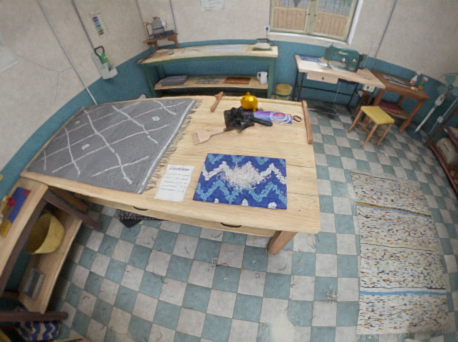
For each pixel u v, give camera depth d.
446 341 0.681
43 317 0.738
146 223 1.512
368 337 0.877
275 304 1.112
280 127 0.998
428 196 1.539
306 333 0.968
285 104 1.152
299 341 0.939
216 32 1.995
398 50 1.588
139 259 1.317
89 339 0.881
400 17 1.229
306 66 1.782
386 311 0.963
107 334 0.930
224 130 0.994
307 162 0.836
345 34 1.775
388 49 1.636
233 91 2.853
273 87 2.663
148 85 2.491
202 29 1.967
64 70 1.105
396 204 1.507
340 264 1.244
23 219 0.702
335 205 1.557
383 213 1.463
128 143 0.948
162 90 2.918
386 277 1.120
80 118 1.239
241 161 0.823
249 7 1.644
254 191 0.727
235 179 0.765
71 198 1.389
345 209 1.527
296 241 1.386
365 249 1.284
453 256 1.099
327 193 1.636
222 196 0.717
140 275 1.238
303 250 1.338
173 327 1.016
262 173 0.778
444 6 0.854
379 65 1.875
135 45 1.916
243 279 1.232
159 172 0.831
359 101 2.434
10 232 0.636
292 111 1.101
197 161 0.861
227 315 1.078
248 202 0.699
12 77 0.673
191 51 1.979
